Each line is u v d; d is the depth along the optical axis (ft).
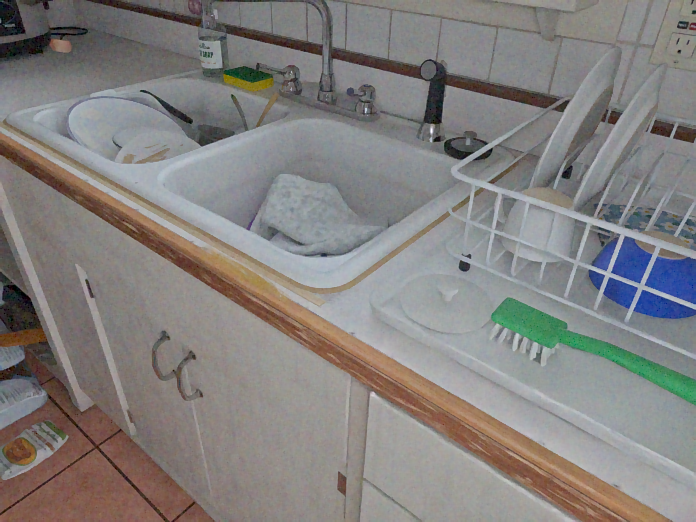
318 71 3.824
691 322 1.824
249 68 4.010
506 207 2.484
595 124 2.351
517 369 1.618
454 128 3.310
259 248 2.098
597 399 1.527
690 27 2.365
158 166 2.738
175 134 3.254
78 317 3.959
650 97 1.934
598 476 1.339
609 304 1.895
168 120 3.729
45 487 4.466
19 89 3.822
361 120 3.367
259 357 2.330
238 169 3.105
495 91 3.026
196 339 2.691
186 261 2.189
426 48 3.270
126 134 3.509
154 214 2.378
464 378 1.604
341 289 1.948
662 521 1.244
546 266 2.085
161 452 4.241
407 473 1.858
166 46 4.869
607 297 1.929
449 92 3.225
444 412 1.541
